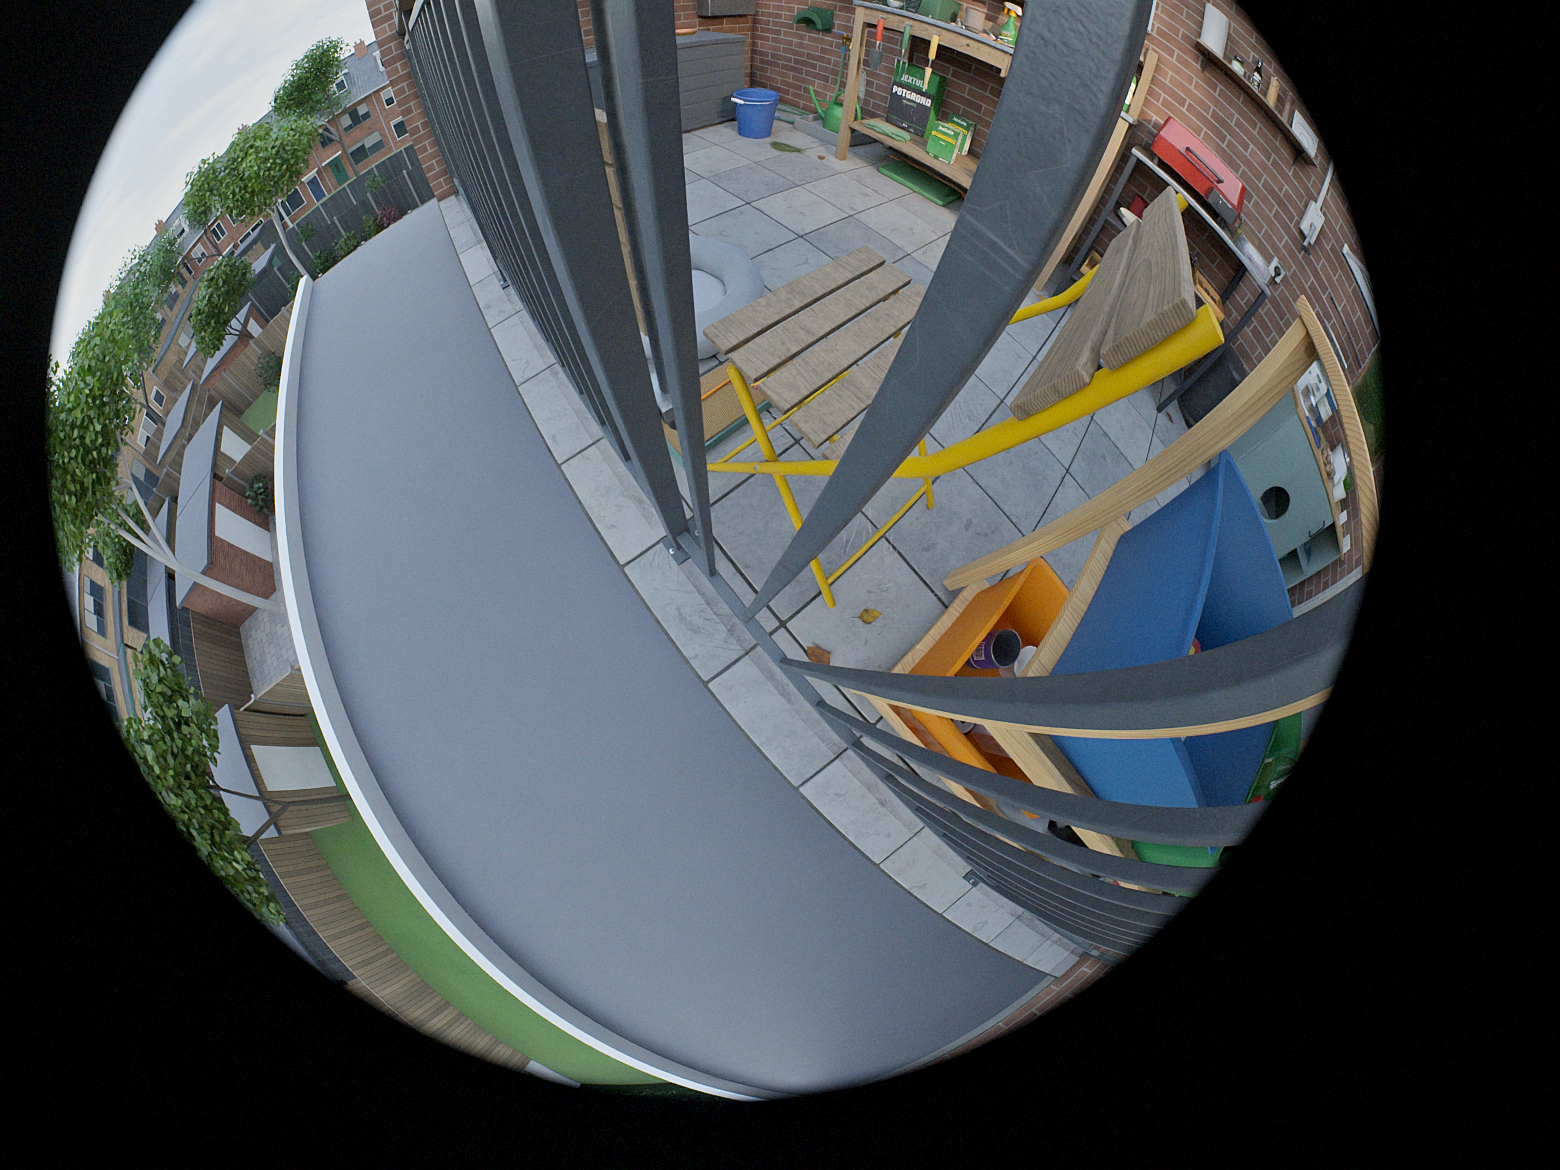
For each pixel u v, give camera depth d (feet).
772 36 6.289
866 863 1.698
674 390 0.727
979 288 0.167
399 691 2.311
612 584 2.888
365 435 3.560
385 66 3.229
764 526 2.899
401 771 1.925
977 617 1.899
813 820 1.954
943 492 2.978
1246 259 1.358
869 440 0.320
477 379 3.874
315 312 4.850
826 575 2.707
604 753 2.245
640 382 1.183
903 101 4.839
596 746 2.270
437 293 4.660
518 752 2.193
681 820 1.987
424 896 1.091
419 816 1.721
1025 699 0.290
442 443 3.500
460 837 1.697
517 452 3.445
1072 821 0.239
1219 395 2.539
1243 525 0.565
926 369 0.228
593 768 2.179
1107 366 0.419
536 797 2.012
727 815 2.009
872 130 5.069
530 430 3.556
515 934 1.181
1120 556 1.044
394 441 3.517
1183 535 0.692
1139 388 0.391
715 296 3.857
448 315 4.410
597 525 2.916
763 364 1.712
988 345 0.189
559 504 3.205
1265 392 0.398
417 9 0.910
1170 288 0.304
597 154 0.607
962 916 1.089
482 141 1.102
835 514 0.449
